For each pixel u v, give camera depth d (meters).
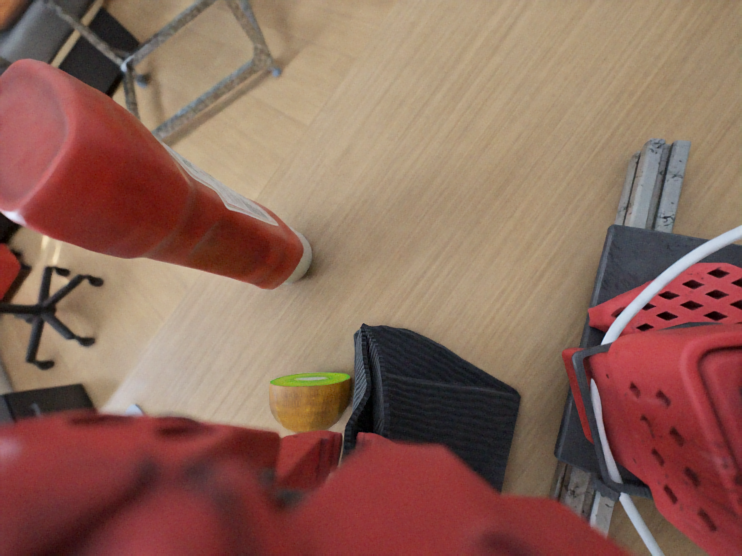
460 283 0.196
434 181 0.218
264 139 1.301
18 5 1.349
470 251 0.199
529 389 0.171
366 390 0.106
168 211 0.101
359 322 0.213
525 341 0.177
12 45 1.380
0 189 0.084
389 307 0.208
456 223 0.206
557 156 0.194
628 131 0.184
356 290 0.219
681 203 0.168
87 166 0.079
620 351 0.077
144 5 1.899
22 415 1.069
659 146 0.159
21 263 1.614
